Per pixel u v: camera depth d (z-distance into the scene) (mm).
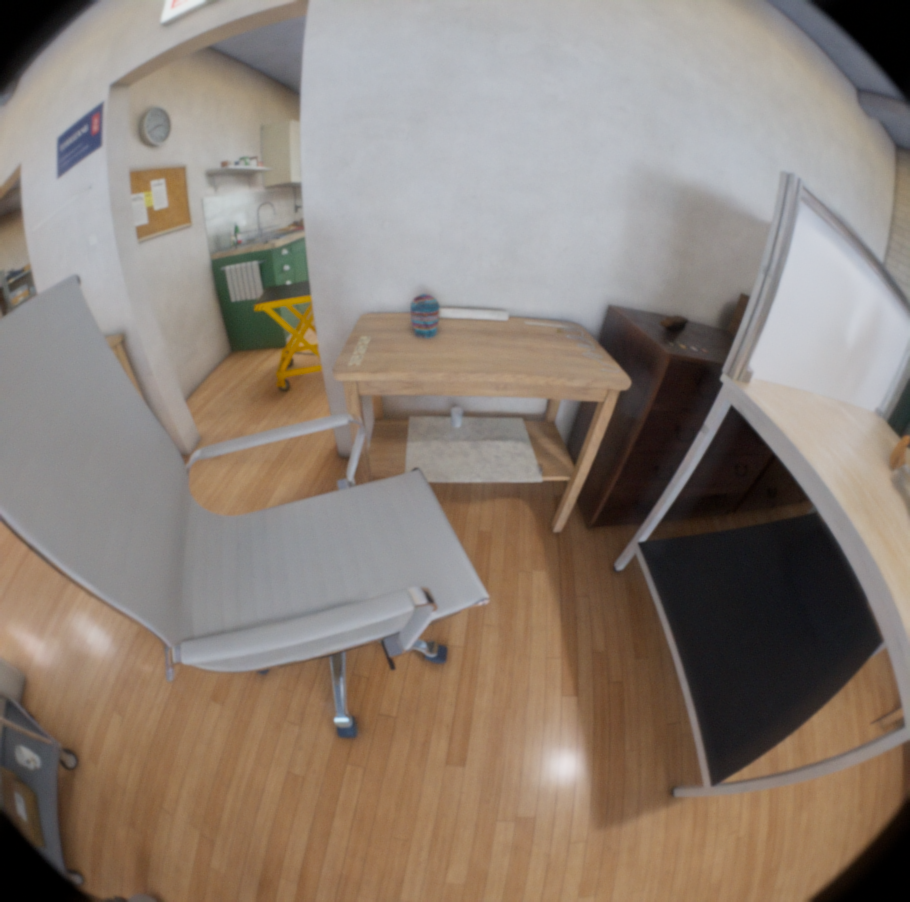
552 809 611
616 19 423
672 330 1036
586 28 482
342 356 922
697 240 1010
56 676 555
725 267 1068
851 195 586
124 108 471
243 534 759
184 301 1882
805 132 486
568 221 1015
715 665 731
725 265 1062
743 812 411
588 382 900
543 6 434
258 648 387
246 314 2457
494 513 1482
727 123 630
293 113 2637
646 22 398
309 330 2988
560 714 853
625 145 798
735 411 1017
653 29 415
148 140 936
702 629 832
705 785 468
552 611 1139
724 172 787
